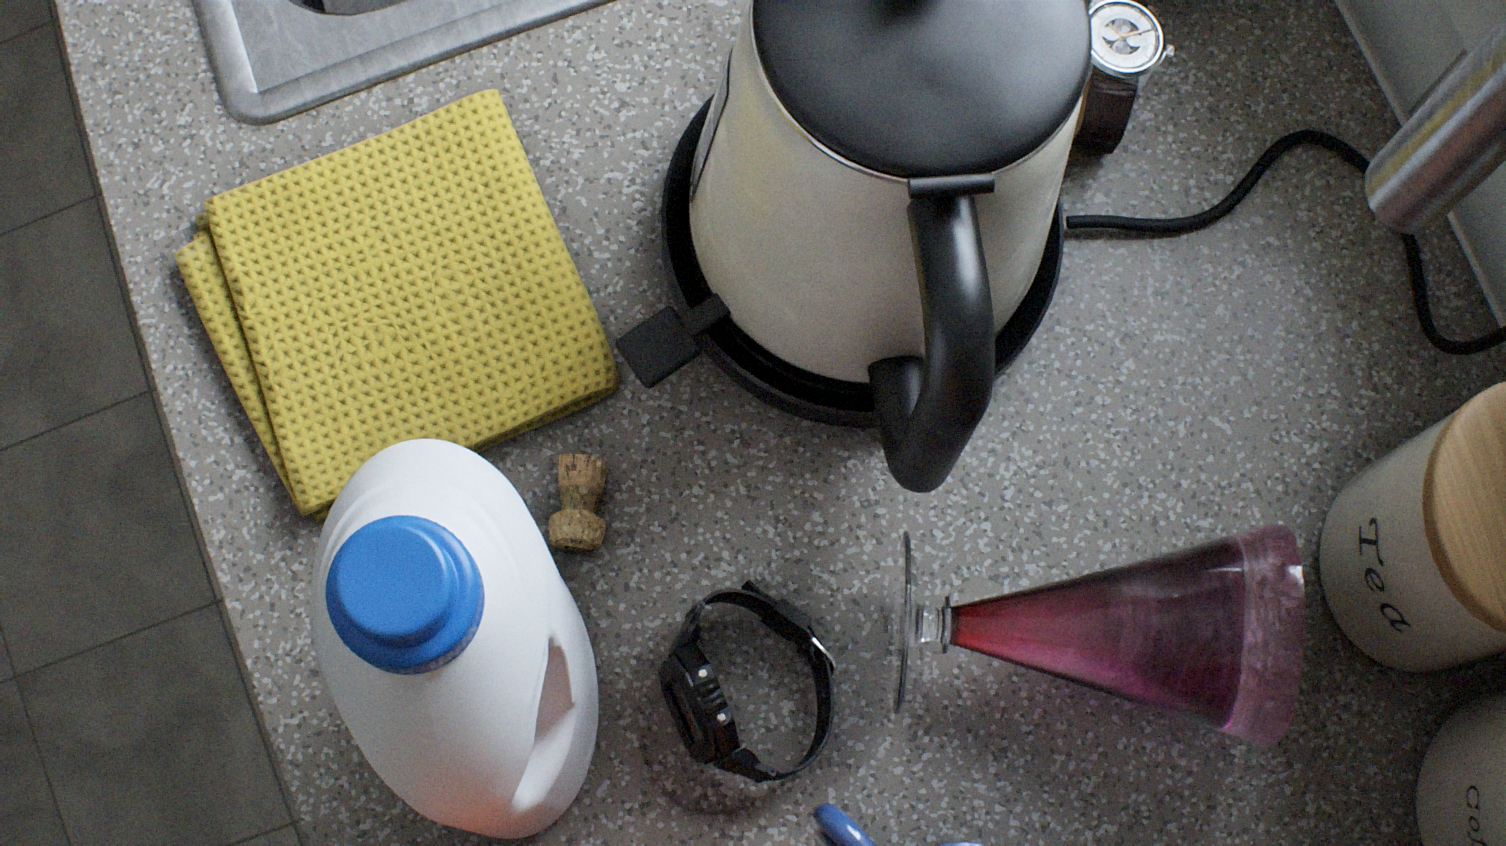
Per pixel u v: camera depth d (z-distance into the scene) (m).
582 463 0.734
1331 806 0.727
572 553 0.746
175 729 1.590
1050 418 0.769
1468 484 0.627
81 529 1.638
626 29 0.812
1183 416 0.772
